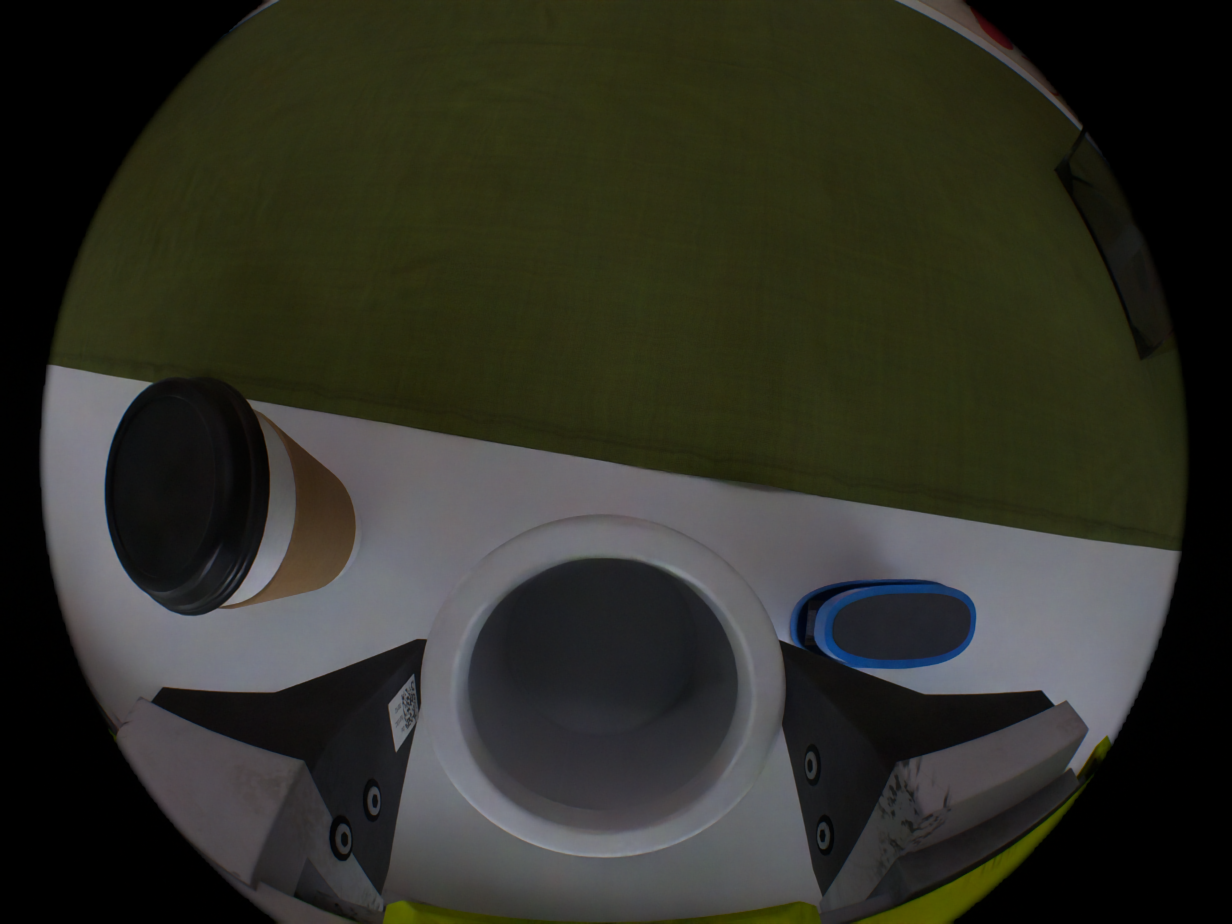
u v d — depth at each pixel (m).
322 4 0.304
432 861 0.185
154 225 0.248
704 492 0.221
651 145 0.255
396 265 0.238
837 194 0.252
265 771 0.053
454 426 0.223
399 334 0.231
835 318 0.237
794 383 0.226
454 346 0.230
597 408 0.226
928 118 0.273
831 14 0.298
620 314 0.235
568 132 0.256
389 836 0.079
